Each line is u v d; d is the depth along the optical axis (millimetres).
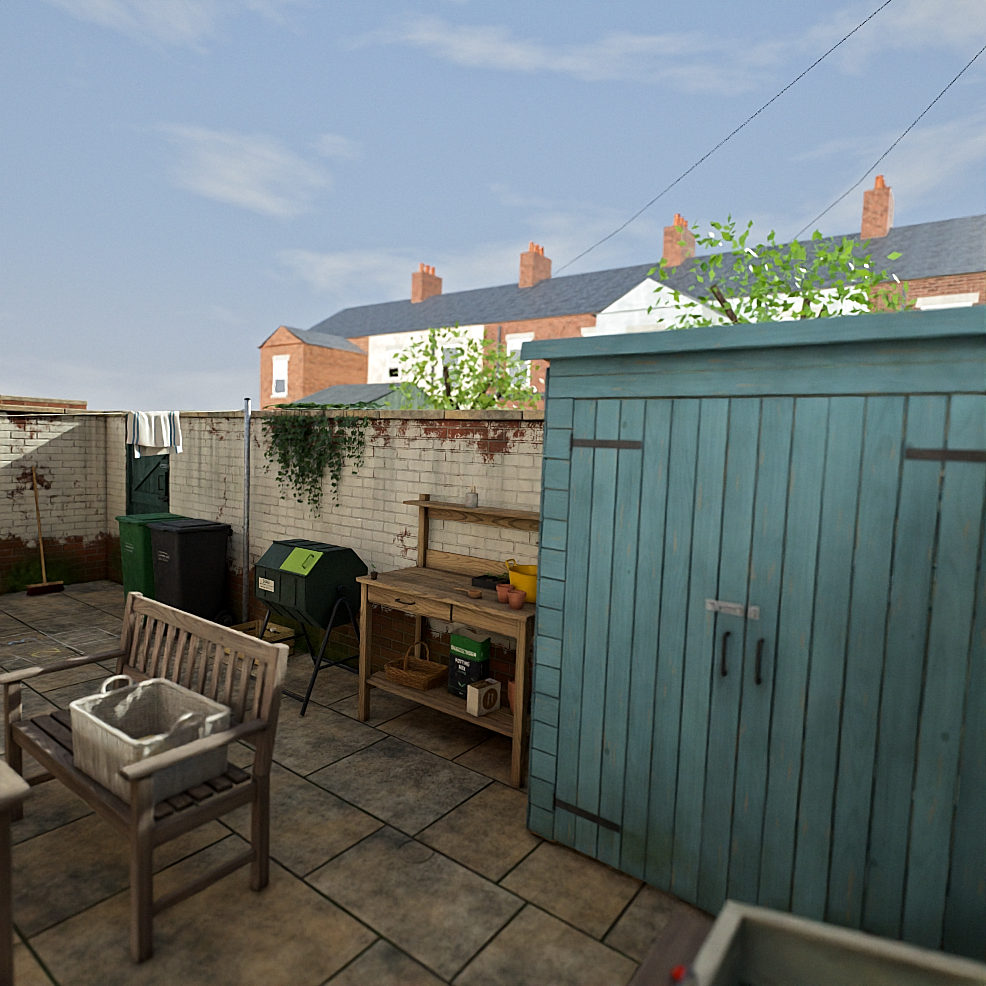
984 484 1779
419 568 4096
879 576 1938
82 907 2249
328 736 3608
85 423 6901
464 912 2294
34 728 2649
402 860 2566
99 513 7082
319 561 3918
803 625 2072
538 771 2722
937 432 1839
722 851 2257
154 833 2036
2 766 1805
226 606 5721
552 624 2653
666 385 2320
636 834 2456
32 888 2332
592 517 2519
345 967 2043
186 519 5644
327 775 3190
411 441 4265
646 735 2416
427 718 3893
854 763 1998
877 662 1950
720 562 2227
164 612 2871
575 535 2569
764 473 2127
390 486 4405
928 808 1885
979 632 1797
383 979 1996
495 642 3902
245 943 2117
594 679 2542
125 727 2526
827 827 2051
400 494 4350
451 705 3472
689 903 2383
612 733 2502
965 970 1098
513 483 3778
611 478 2464
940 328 1736
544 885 2451
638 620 2418
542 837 2743
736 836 2227
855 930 2014
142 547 5394
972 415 1789
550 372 2613
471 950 2124
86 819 2757
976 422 1784
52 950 2059
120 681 3030
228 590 5694
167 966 2014
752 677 2175
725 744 2238
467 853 2625
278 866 2502
